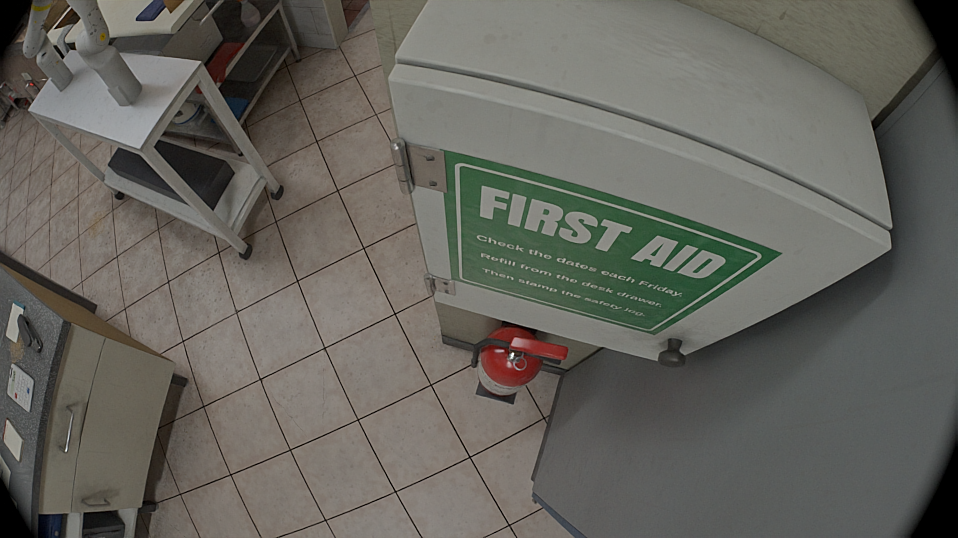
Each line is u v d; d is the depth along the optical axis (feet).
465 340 5.366
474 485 5.161
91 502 3.193
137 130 3.453
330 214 6.332
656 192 0.861
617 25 0.832
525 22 0.824
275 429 5.323
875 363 0.744
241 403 5.416
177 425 5.252
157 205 5.641
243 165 5.792
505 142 0.867
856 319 0.866
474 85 0.770
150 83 3.665
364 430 5.367
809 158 0.738
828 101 0.803
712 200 0.817
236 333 5.734
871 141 0.773
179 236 6.212
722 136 0.742
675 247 1.030
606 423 2.978
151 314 5.780
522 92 0.766
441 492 5.125
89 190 6.541
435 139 0.923
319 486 5.099
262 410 5.399
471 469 5.229
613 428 2.783
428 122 0.874
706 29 0.849
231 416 5.349
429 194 1.159
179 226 6.269
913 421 0.548
